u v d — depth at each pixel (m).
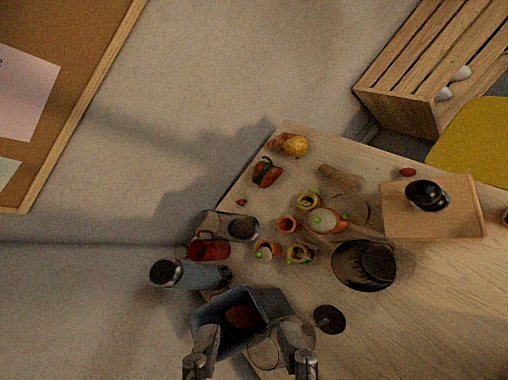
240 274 0.716
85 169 0.660
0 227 0.630
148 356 0.543
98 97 0.581
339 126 1.164
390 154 0.559
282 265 0.644
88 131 0.611
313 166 0.671
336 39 0.857
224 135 0.842
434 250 0.463
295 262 0.583
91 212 0.742
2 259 0.606
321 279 0.574
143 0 0.511
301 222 0.617
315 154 0.678
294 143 0.639
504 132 0.673
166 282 0.533
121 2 0.499
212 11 0.604
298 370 0.123
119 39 0.528
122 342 0.546
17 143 0.542
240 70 0.734
